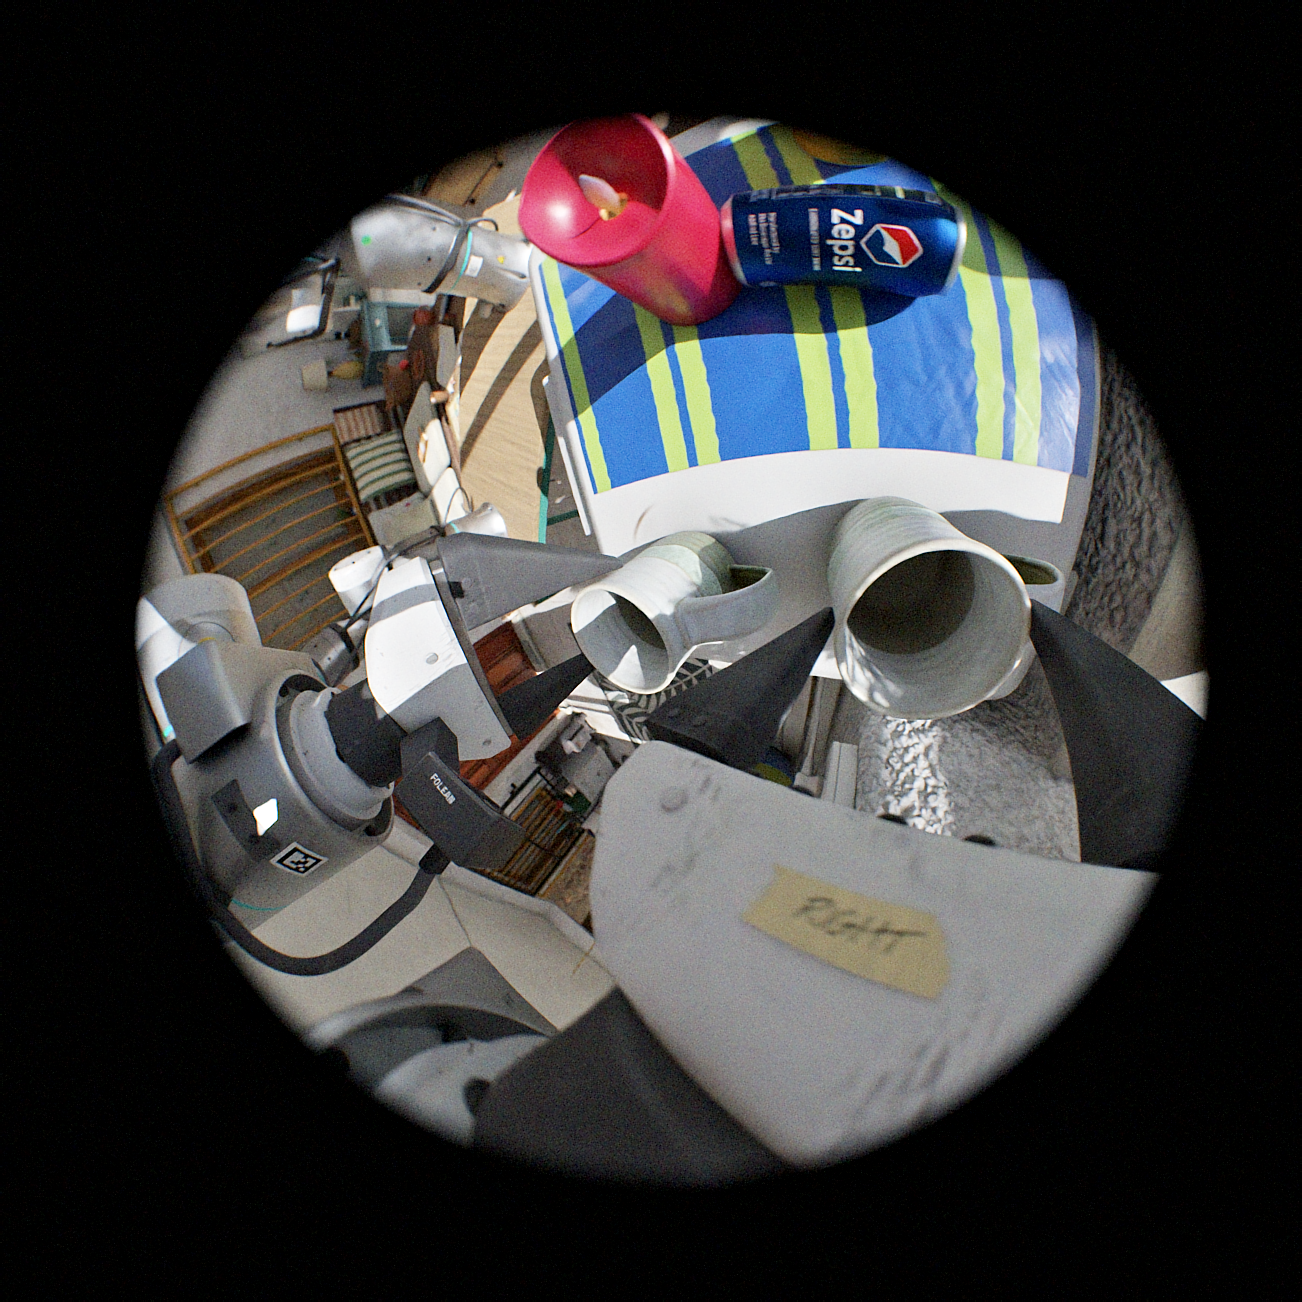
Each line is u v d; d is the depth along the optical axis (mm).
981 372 56
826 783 207
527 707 165
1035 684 157
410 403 897
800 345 104
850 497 151
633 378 162
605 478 235
